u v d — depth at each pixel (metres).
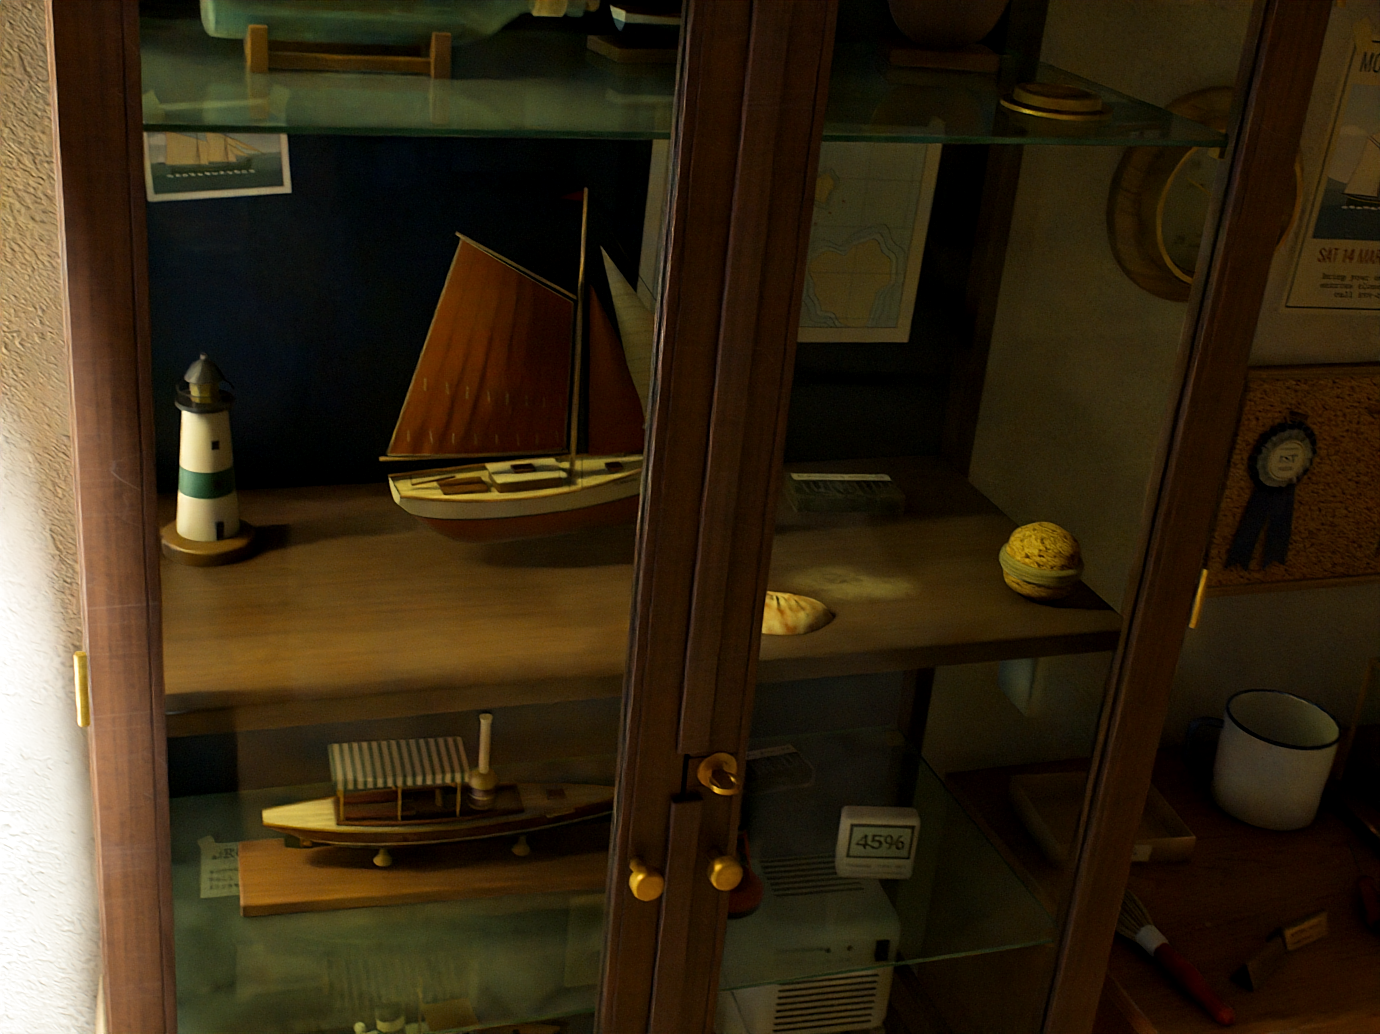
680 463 1.136
